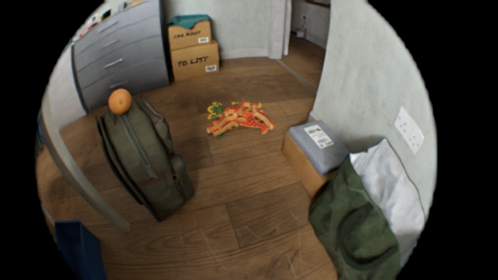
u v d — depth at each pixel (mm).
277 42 1555
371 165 548
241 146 915
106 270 472
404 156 404
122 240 586
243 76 1397
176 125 1018
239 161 856
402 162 418
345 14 427
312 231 635
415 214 302
